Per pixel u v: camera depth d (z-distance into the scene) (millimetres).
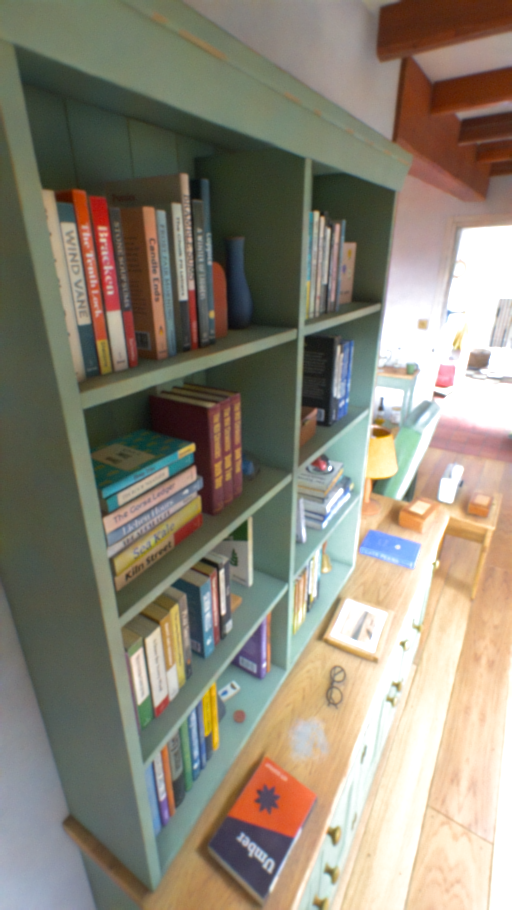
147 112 654
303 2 1005
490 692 2043
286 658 1169
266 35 921
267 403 910
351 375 1325
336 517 1327
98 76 384
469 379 7015
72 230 440
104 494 556
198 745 935
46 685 726
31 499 525
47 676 709
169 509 673
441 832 1562
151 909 787
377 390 4675
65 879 962
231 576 1076
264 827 870
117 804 744
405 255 4082
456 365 6437
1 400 479
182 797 908
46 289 386
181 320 602
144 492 619
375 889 1427
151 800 814
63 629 611
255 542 1075
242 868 815
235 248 753
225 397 751
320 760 1005
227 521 769
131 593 608
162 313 564
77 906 1019
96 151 642
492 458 4330
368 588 1510
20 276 386
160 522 662
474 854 1509
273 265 796
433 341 4201
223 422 744
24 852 841
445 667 2162
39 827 860
